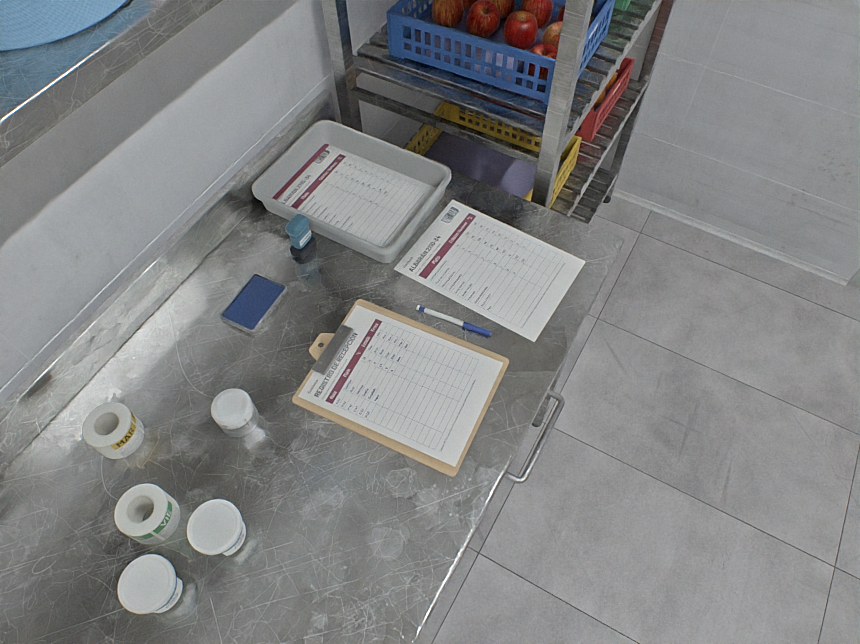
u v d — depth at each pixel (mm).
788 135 1900
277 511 902
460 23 1366
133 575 797
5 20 519
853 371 1998
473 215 1215
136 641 806
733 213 2226
